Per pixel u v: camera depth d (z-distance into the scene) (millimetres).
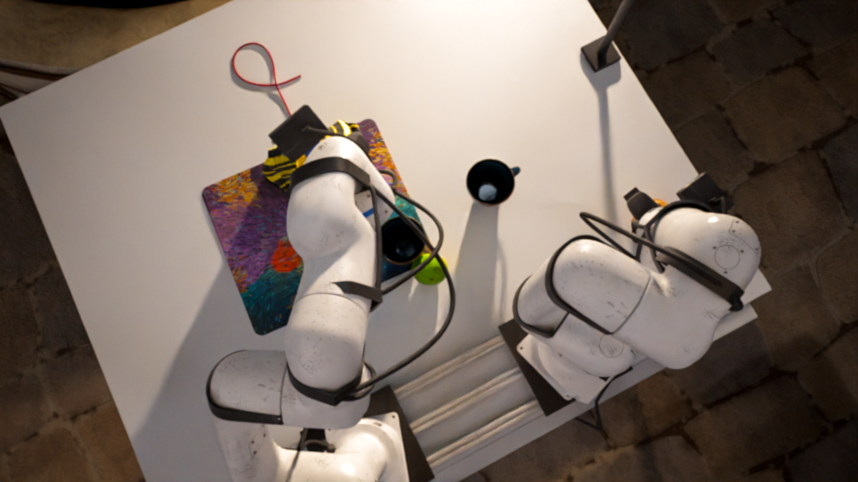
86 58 1460
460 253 1081
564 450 1839
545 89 1141
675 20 2118
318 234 590
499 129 1127
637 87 1139
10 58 1472
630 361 750
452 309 645
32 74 1486
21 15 1485
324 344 530
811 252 1947
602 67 1136
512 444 1018
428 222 1093
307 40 1169
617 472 1823
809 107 2045
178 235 1096
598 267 562
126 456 1854
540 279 624
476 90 1143
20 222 2009
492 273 1073
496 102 1138
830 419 1846
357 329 557
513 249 1081
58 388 1898
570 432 1849
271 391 590
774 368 1880
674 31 2110
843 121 2034
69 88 1156
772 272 1940
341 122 1098
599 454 1837
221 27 1177
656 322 551
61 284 1964
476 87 1144
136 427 1030
